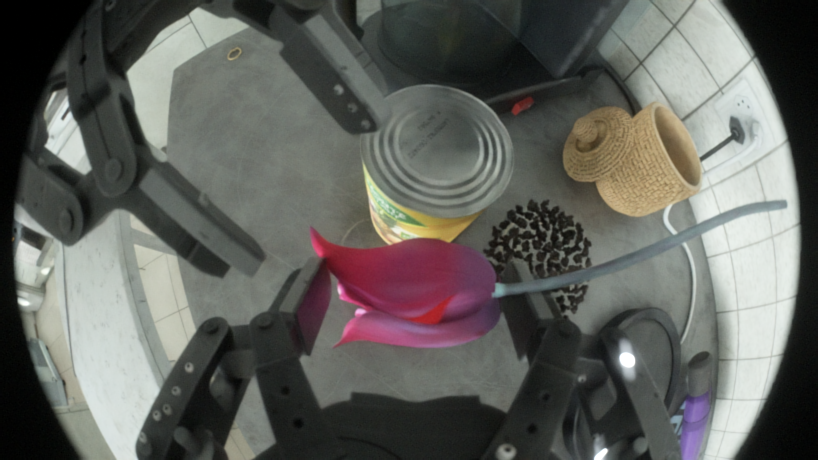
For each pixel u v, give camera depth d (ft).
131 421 0.614
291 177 0.754
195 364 0.194
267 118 0.790
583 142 0.730
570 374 0.185
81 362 0.608
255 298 0.678
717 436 0.502
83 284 0.715
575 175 0.732
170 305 3.315
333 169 0.766
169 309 3.299
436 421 0.177
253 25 0.196
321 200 0.746
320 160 0.770
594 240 0.781
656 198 0.584
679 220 0.842
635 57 0.826
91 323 0.684
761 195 0.385
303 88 0.821
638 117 0.567
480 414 0.181
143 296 0.879
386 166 0.421
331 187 0.755
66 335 0.611
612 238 0.789
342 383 0.651
